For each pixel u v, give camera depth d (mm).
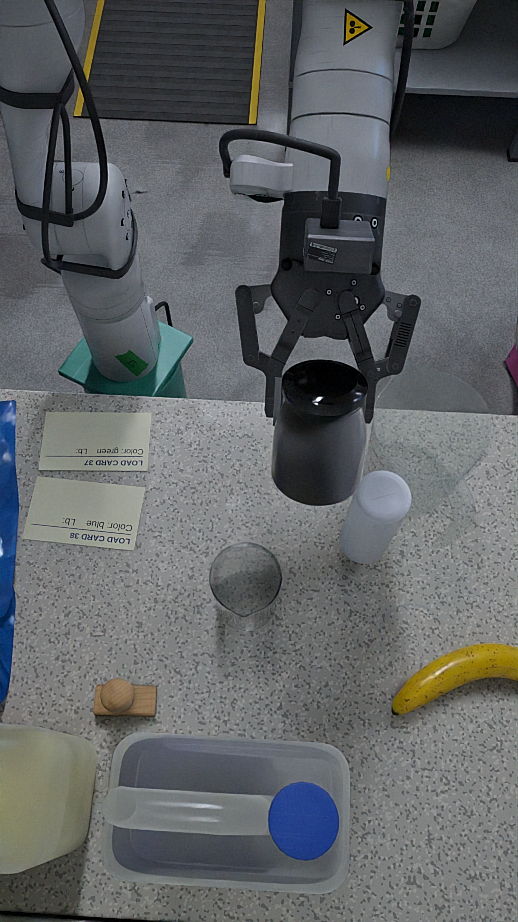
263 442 879
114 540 829
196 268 2034
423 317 1973
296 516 842
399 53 2029
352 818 719
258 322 1965
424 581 812
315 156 498
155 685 768
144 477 860
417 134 2234
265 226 2093
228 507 846
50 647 783
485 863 704
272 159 2193
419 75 1996
